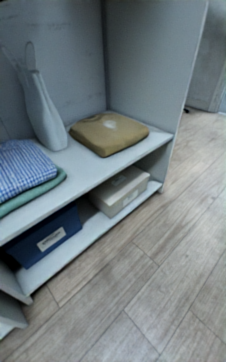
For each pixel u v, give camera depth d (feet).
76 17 2.370
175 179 4.074
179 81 2.301
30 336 2.064
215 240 2.927
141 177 3.107
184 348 1.962
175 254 2.765
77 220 2.592
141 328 2.103
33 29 2.117
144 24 2.262
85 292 2.397
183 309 2.234
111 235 3.036
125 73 2.870
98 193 2.837
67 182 1.979
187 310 2.225
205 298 2.317
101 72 3.066
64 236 2.566
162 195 3.709
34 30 2.129
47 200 1.783
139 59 2.563
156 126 2.948
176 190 3.810
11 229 1.537
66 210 2.302
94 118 2.818
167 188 3.861
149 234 3.036
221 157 4.695
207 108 7.050
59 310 2.251
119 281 2.492
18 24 1.993
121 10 2.388
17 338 2.050
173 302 2.292
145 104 2.887
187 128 5.999
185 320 2.150
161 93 2.577
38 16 2.082
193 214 3.330
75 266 2.658
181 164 4.496
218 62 6.058
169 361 1.887
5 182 1.612
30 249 2.190
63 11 2.231
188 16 1.879
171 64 2.268
